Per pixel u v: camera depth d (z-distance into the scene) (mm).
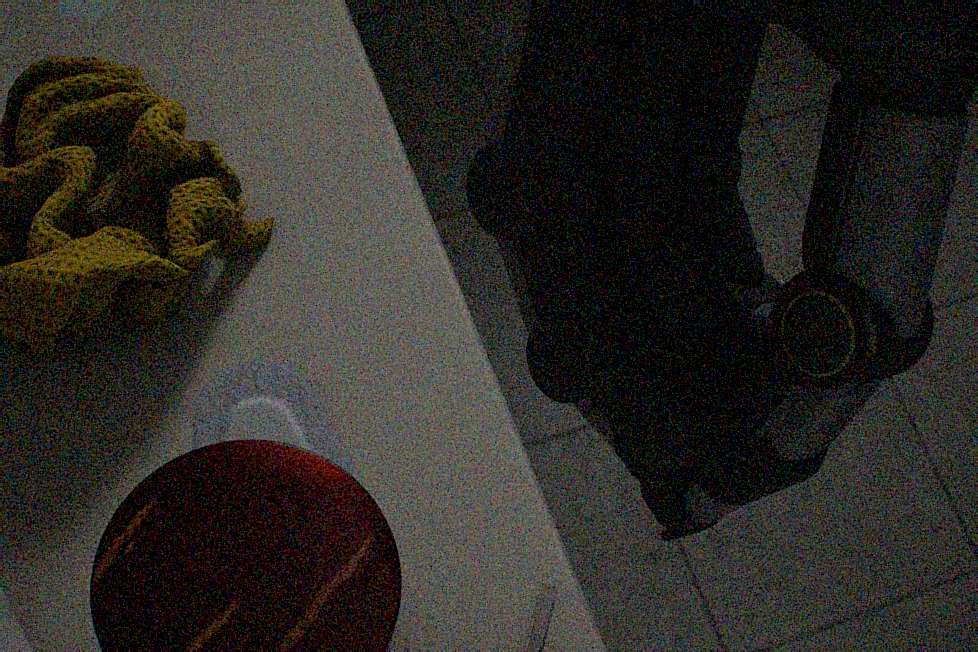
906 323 414
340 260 659
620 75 446
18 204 635
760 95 1711
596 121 434
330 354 642
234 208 643
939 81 392
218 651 470
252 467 494
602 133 453
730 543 1510
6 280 608
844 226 406
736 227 479
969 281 1625
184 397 634
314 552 482
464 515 616
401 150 684
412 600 602
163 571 479
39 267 605
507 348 1587
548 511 621
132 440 626
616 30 424
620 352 431
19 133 658
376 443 627
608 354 430
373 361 641
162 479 493
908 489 1533
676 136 475
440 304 652
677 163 477
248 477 492
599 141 454
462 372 640
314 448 625
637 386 426
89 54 699
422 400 635
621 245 456
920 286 412
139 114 669
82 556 607
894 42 374
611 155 453
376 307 651
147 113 651
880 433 1556
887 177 399
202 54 699
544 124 427
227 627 472
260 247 661
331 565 481
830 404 423
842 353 411
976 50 383
